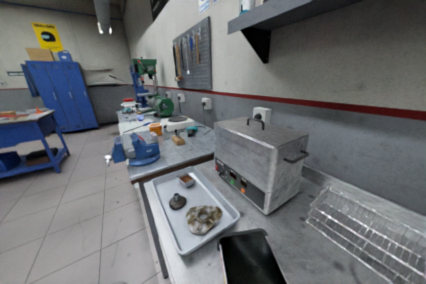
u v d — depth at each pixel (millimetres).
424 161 414
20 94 3769
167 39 1807
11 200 1862
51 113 2553
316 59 574
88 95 4170
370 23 441
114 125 4902
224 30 957
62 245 1329
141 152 810
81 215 1623
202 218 513
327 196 543
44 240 1375
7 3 3298
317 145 640
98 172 2383
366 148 509
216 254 407
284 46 664
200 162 950
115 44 4465
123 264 1179
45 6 3583
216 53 1077
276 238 444
